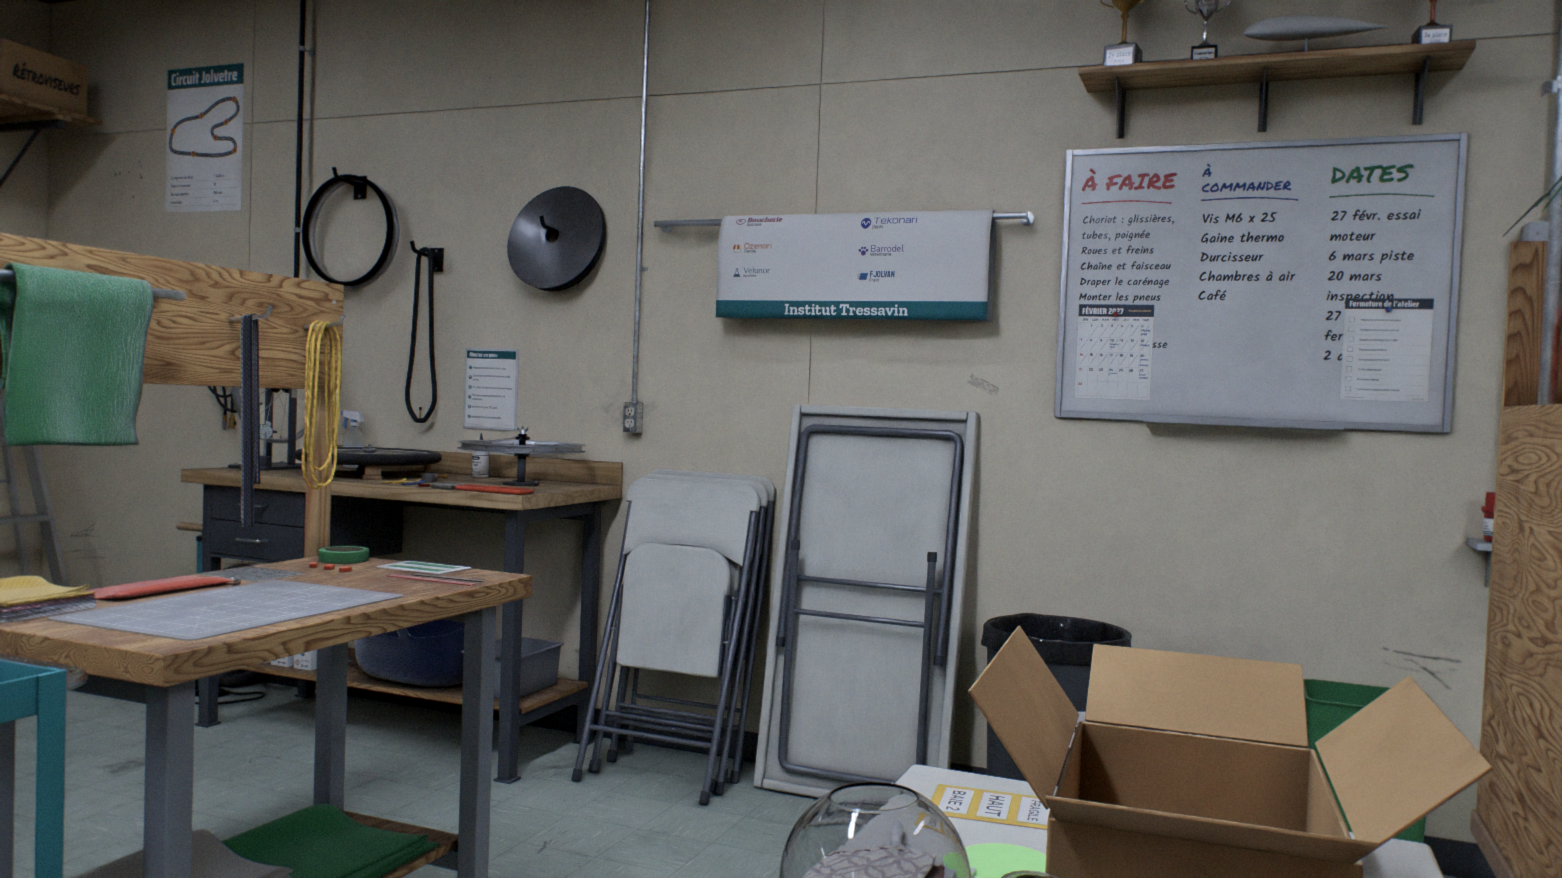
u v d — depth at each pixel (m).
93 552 5.001
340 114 4.463
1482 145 3.062
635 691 3.874
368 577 2.235
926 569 3.529
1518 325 1.385
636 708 3.749
